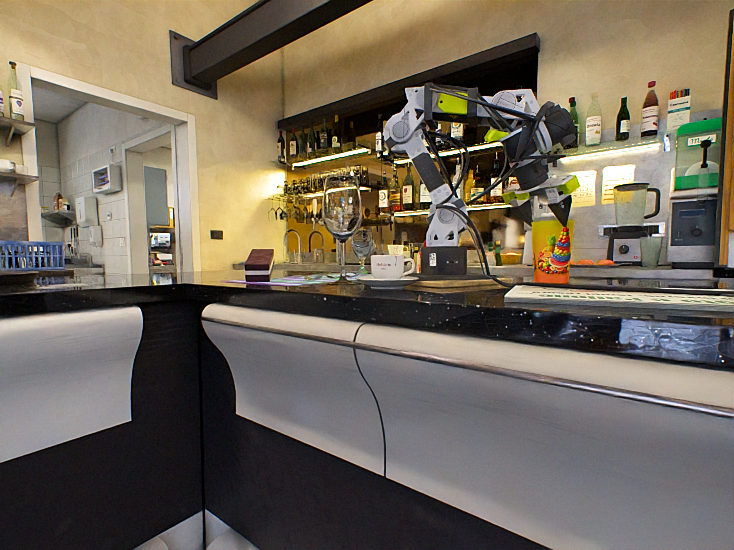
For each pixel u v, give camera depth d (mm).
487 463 498
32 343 637
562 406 381
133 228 4100
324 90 3625
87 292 710
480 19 2701
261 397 792
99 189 4209
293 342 615
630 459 378
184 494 937
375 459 618
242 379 820
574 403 372
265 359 712
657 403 328
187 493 943
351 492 669
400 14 3086
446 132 2793
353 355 539
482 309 441
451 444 525
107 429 801
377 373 526
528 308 419
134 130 3879
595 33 2296
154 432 875
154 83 2984
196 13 3231
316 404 686
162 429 889
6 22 2332
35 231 2446
